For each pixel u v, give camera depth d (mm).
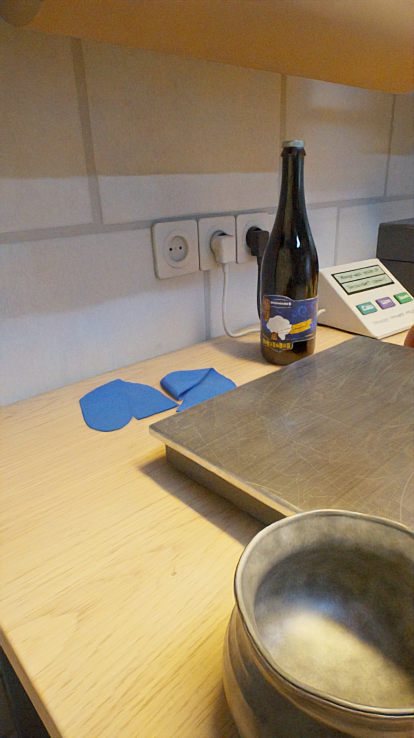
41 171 555
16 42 503
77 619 294
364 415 430
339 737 169
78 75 556
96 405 571
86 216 608
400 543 239
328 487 332
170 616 294
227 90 707
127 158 624
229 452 380
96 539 360
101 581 322
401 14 544
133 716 239
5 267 555
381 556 246
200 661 265
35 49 517
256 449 382
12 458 473
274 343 663
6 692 673
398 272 972
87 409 564
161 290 720
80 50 551
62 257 599
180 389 584
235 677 204
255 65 508
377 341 619
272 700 184
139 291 693
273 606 266
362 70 586
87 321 647
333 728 170
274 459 368
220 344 778
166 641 278
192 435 407
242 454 376
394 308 830
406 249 946
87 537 362
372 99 959
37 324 599
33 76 523
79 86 560
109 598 308
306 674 242
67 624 291
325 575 275
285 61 508
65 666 266
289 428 413
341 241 1015
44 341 611
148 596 308
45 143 550
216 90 694
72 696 250
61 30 369
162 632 283
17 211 548
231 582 317
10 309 571
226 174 748
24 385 608
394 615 259
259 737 187
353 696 232
